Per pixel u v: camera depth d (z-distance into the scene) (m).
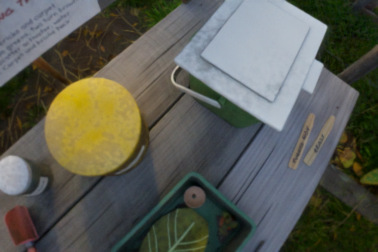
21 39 0.285
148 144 0.488
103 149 0.337
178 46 0.655
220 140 0.531
